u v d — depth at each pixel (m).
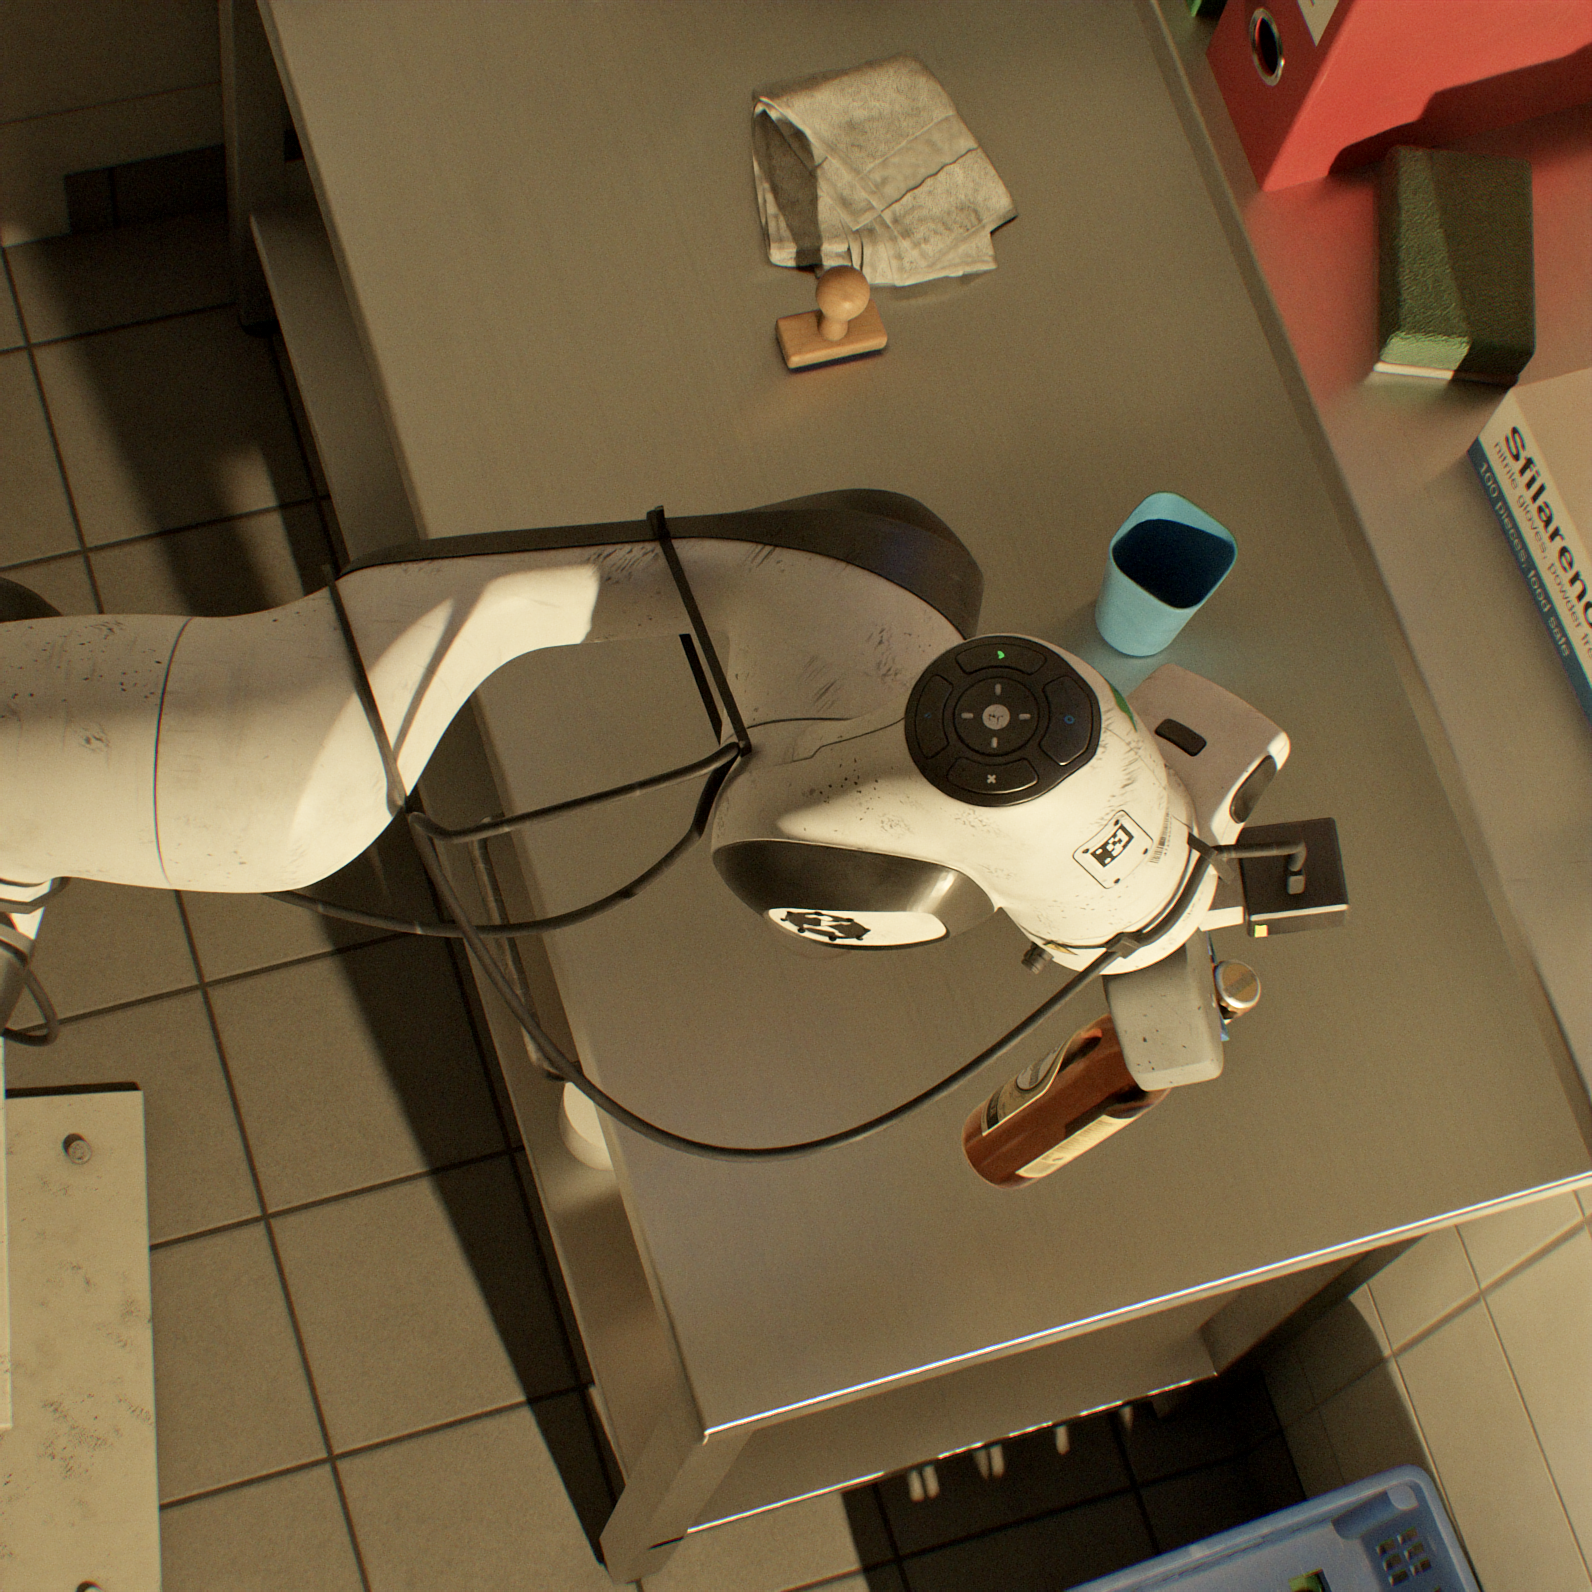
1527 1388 2.225
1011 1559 2.762
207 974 2.845
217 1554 2.684
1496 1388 2.276
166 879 1.386
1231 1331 2.543
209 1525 2.691
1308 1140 1.965
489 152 2.121
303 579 2.979
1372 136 1.556
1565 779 1.488
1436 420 1.541
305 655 1.368
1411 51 1.489
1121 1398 2.589
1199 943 1.492
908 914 1.352
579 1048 1.951
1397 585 1.510
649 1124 1.402
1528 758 1.489
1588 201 1.592
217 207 3.090
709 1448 2.136
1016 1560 2.762
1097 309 2.137
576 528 1.406
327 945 2.867
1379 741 2.059
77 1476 2.679
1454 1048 1.996
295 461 3.017
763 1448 2.542
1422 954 2.014
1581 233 1.586
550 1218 2.584
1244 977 1.585
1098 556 2.078
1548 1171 1.977
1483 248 1.538
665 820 1.983
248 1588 2.678
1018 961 1.981
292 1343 2.749
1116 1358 2.600
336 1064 2.833
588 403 2.070
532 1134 2.602
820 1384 1.881
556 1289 2.791
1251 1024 1.986
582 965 1.946
